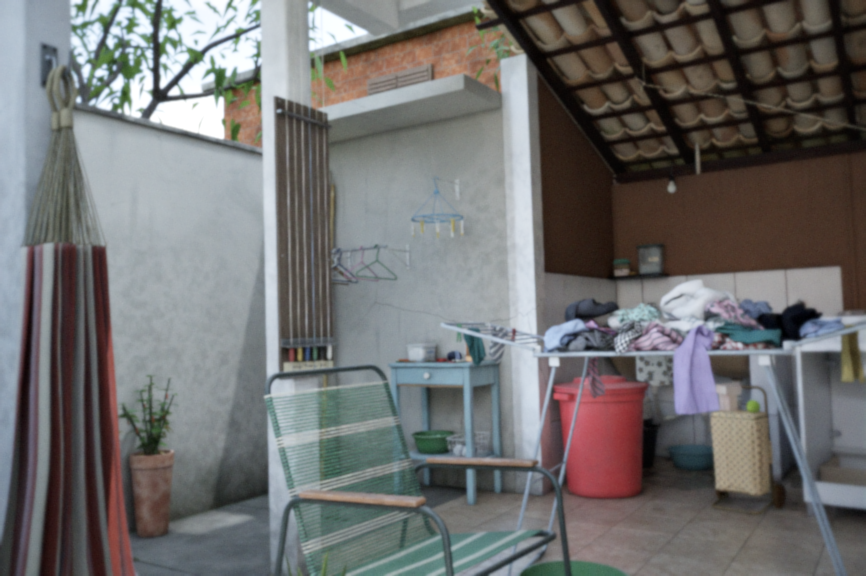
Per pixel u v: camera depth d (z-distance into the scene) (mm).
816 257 4827
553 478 2159
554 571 2587
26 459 2009
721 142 5260
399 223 4841
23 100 2106
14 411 2011
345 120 4625
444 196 4657
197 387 4100
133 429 3750
